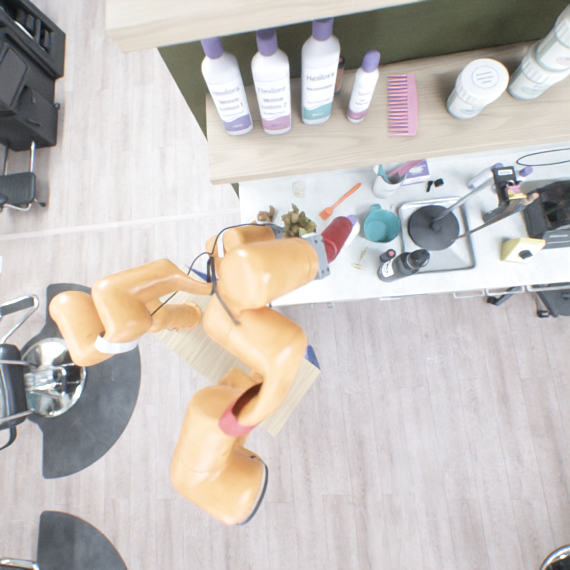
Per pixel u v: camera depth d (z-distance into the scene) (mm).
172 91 2137
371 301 1746
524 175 789
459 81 472
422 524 1539
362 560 1543
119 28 261
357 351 1711
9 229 2107
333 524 1585
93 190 2080
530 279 855
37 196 2124
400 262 710
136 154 2087
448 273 883
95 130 2158
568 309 1604
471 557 1492
